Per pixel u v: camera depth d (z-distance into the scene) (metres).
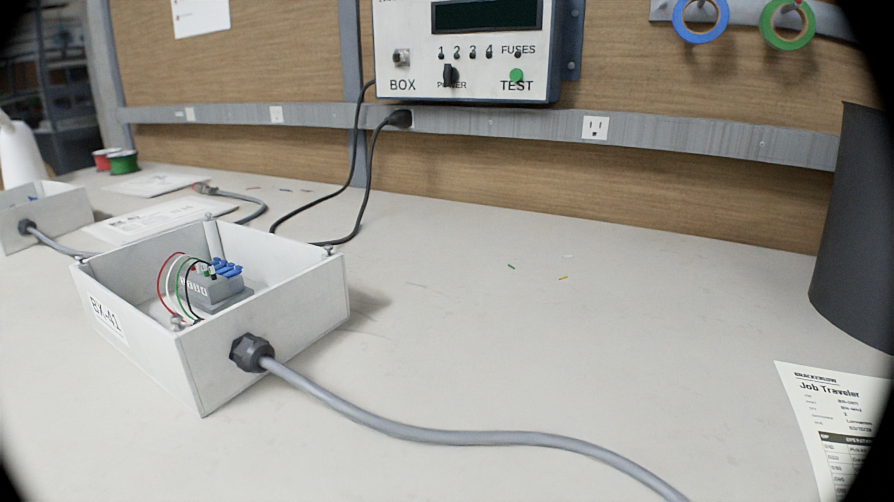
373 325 0.368
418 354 0.329
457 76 0.580
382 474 0.229
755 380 0.288
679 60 0.507
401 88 0.633
